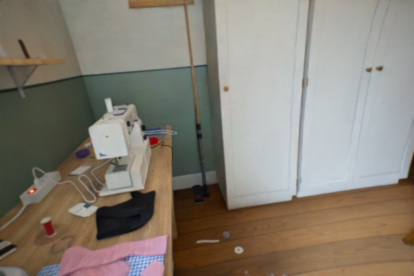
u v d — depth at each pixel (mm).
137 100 1949
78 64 1787
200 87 1991
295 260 1443
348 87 1688
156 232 718
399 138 1904
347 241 1552
